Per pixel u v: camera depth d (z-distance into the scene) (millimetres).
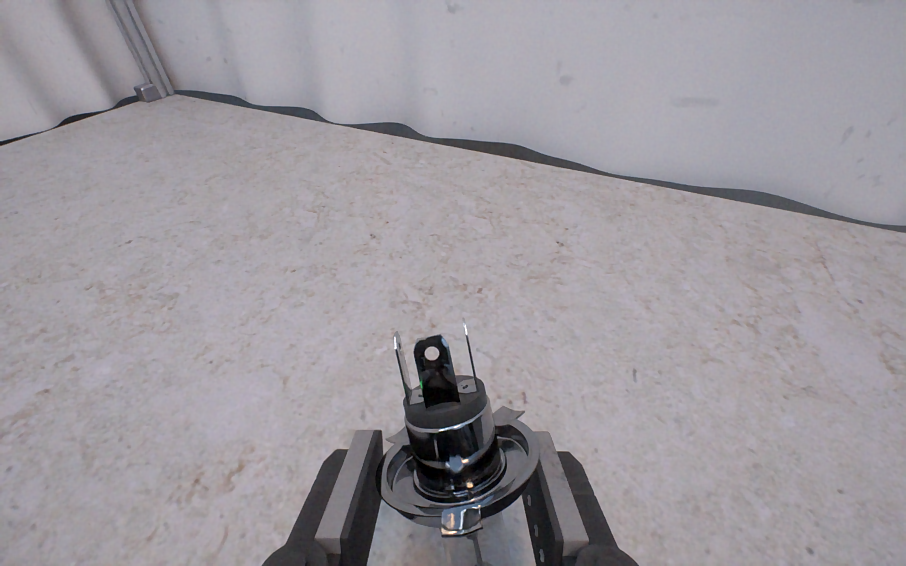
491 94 383
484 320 230
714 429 180
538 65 351
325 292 250
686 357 209
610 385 197
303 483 165
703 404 189
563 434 179
